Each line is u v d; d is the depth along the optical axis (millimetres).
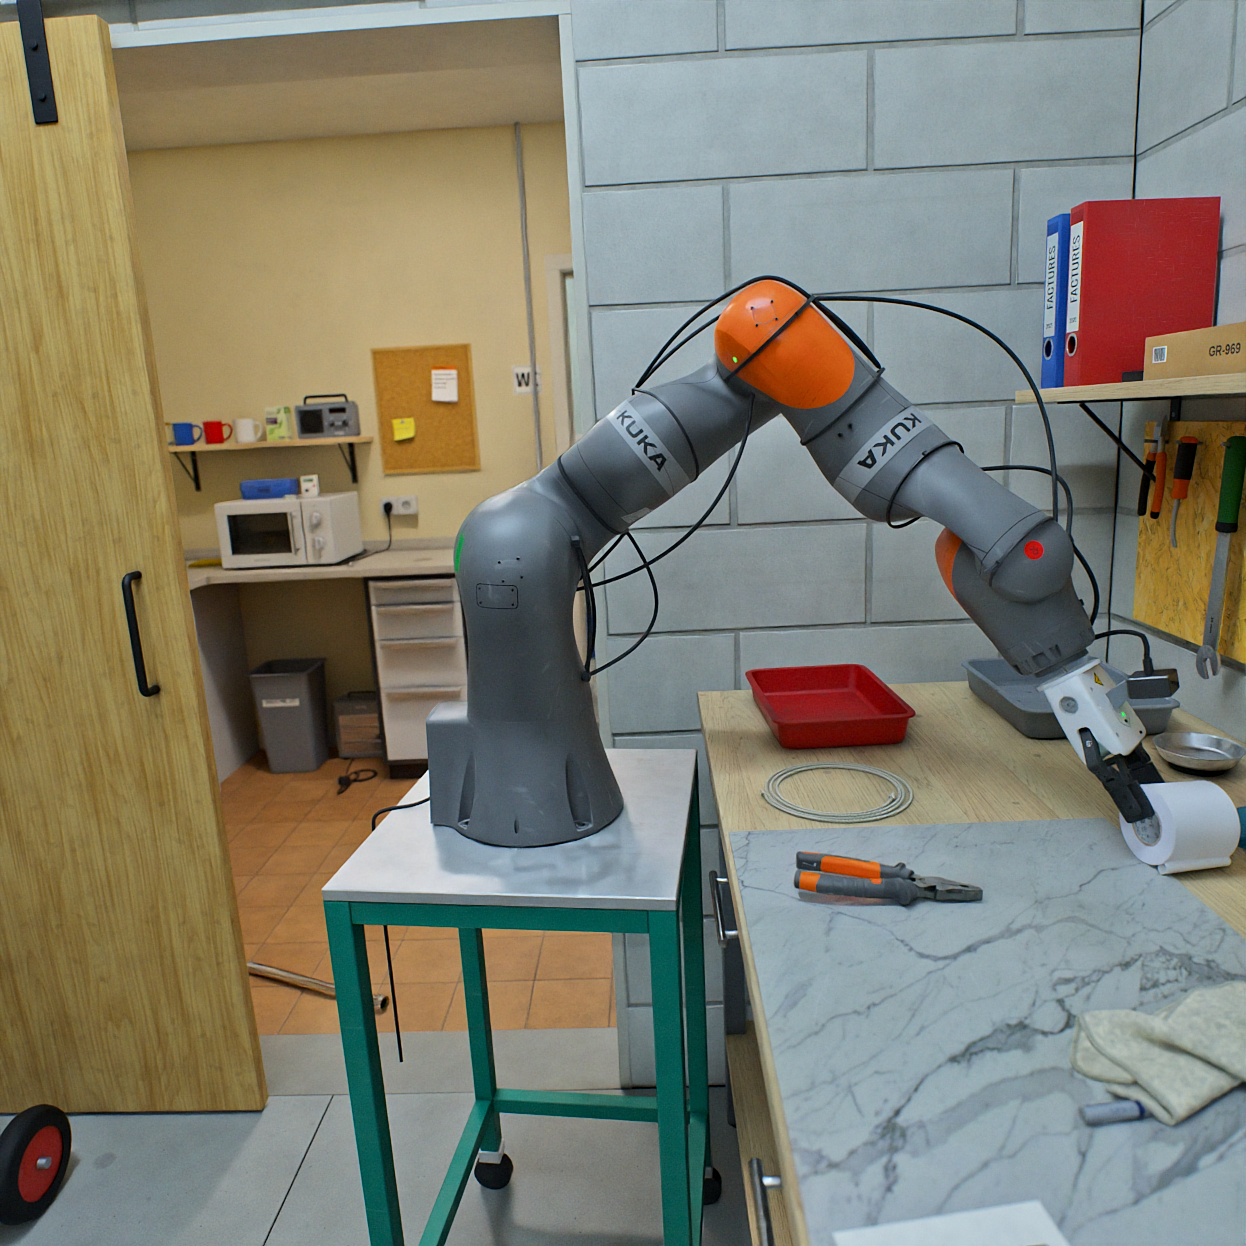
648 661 1699
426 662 3522
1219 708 1339
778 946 842
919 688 1607
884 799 1156
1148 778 1001
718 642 1688
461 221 3616
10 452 1591
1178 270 1282
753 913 900
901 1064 680
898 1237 535
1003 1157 589
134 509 1606
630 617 1682
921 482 1004
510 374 3735
